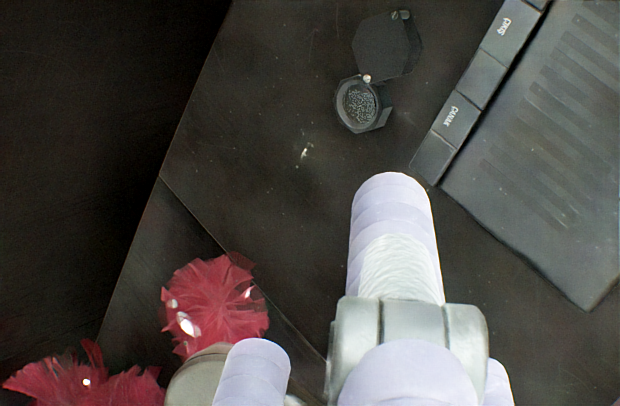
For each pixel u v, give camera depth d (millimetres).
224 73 379
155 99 469
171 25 420
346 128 335
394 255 83
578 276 244
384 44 293
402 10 295
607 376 278
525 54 234
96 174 483
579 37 219
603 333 274
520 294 297
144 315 507
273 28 347
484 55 245
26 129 389
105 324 554
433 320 64
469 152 261
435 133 269
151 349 515
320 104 342
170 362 503
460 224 308
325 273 372
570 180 236
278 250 391
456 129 262
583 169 232
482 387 60
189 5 417
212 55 381
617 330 269
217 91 387
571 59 223
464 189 267
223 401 117
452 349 61
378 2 303
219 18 451
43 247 500
